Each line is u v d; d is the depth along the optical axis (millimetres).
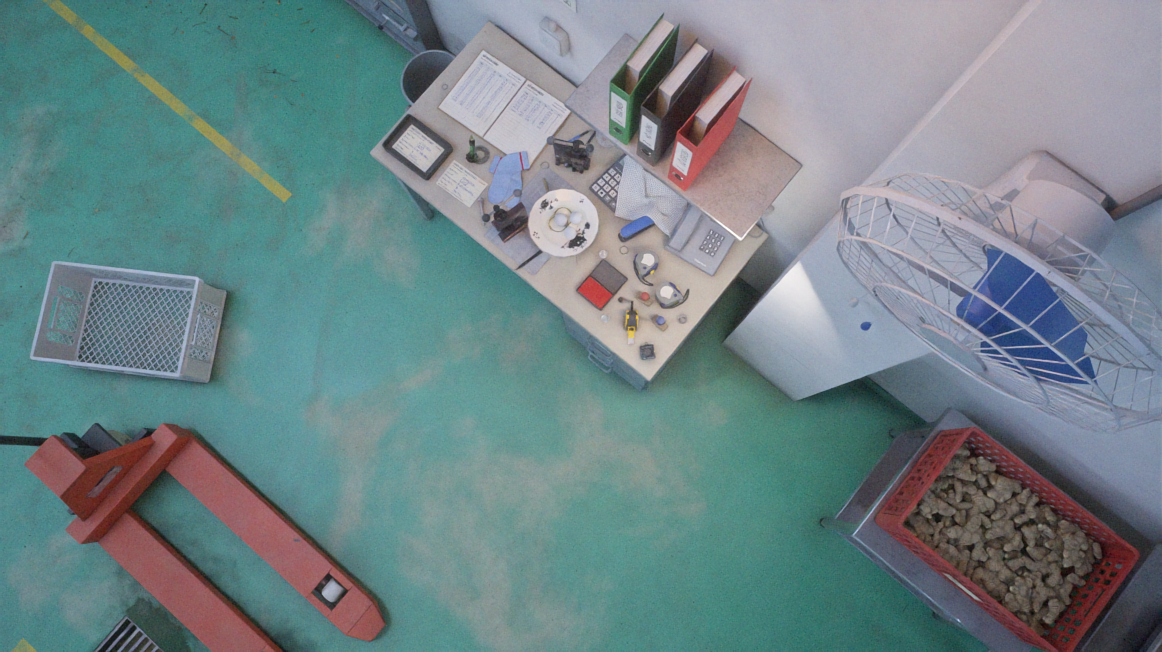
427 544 3340
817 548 3289
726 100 1940
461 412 3427
